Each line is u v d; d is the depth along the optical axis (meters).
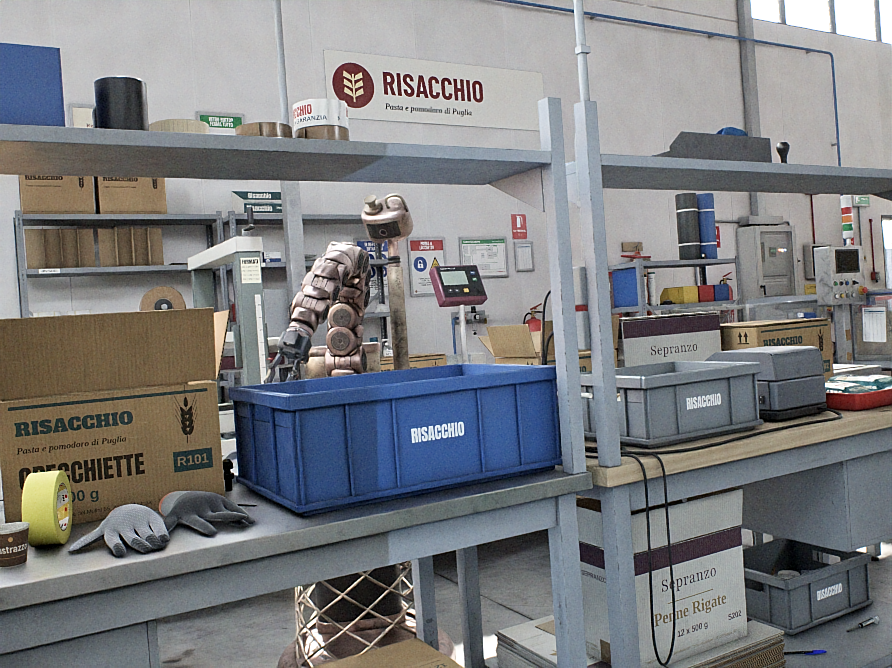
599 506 2.163
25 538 1.255
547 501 1.653
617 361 2.436
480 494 1.540
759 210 8.174
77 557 1.278
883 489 2.252
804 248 8.611
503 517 1.600
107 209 4.972
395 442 1.527
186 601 1.299
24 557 1.255
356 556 1.445
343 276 2.168
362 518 1.420
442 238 6.443
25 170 1.369
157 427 1.589
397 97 6.282
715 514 2.075
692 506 2.030
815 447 2.071
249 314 3.230
